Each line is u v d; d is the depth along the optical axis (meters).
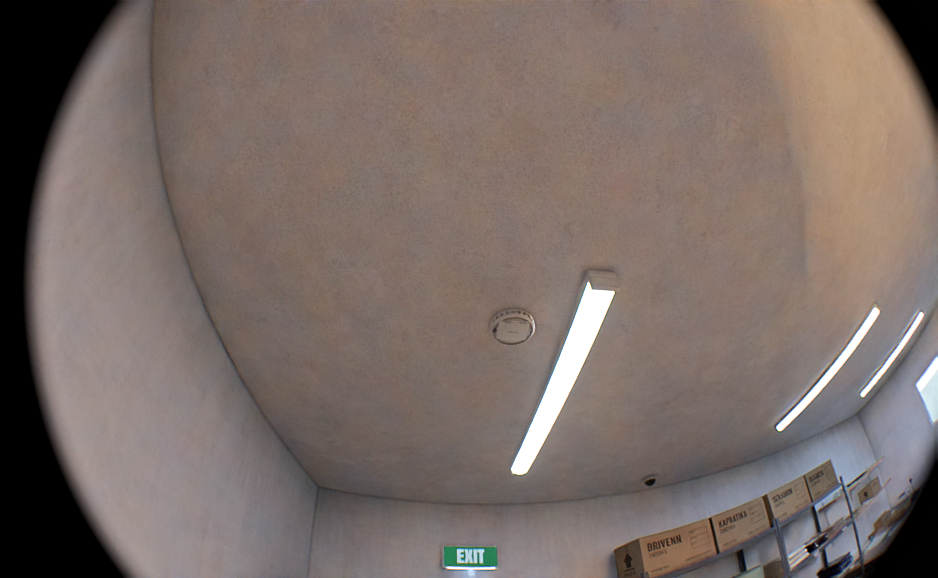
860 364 1.670
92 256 0.389
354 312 0.989
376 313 0.995
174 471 0.642
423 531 1.928
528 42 0.580
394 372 1.166
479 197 0.793
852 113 0.577
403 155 0.718
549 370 1.193
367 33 0.541
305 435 1.492
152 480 0.518
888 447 1.953
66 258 0.292
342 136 0.676
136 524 0.367
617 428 1.520
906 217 0.802
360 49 0.561
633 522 2.080
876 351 1.616
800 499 1.647
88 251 0.372
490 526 2.023
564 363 1.088
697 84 0.618
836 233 0.874
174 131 0.573
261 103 0.594
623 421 1.481
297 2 0.464
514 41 0.578
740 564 1.639
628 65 0.605
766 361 1.324
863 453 2.260
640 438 1.629
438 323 1.029
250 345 1.073
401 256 0.880
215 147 0.633
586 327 0.984
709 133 0.693
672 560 1.465
